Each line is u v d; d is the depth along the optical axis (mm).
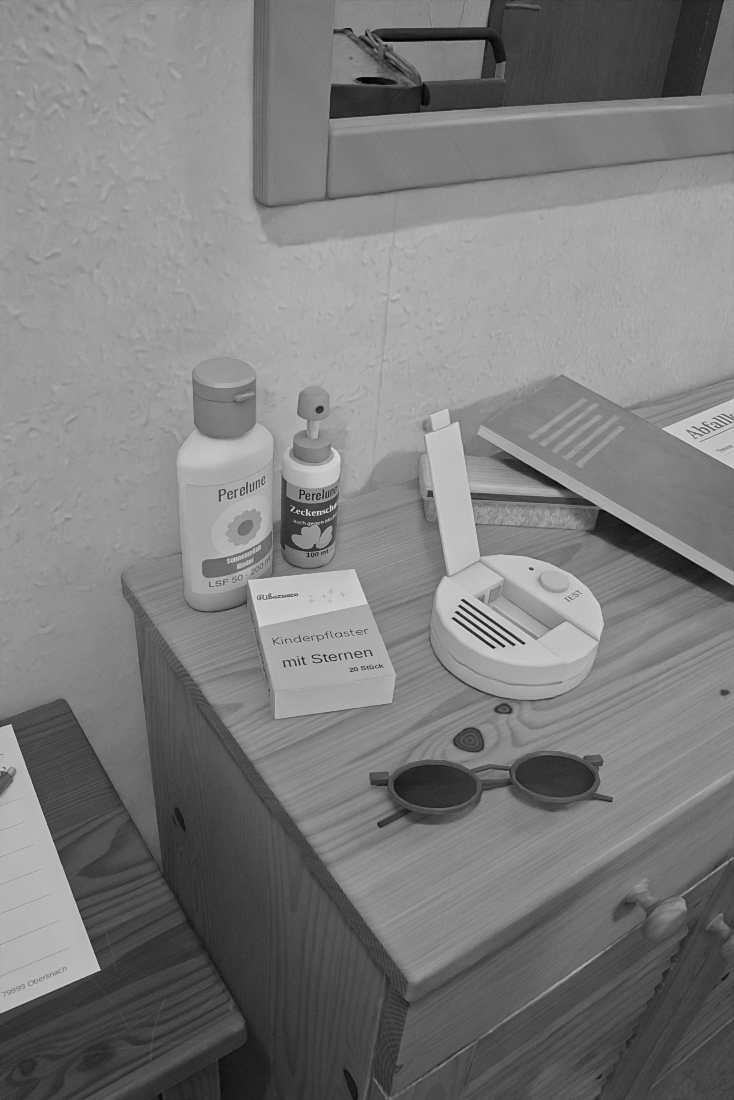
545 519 732
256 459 574
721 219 867
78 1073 479
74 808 613
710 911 748
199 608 624
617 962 664
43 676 700
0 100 472
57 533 638
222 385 533
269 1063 761
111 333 580
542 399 786
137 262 564
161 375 617
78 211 527
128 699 765
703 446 863
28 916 548
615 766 546
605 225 782
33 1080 474
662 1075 1134
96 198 529
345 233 639
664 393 971
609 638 637
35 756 645
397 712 569
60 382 578
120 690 754
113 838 597
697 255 876
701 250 875
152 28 495
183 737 675
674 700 593
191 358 623
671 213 822
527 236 738
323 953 554
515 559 645
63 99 489
